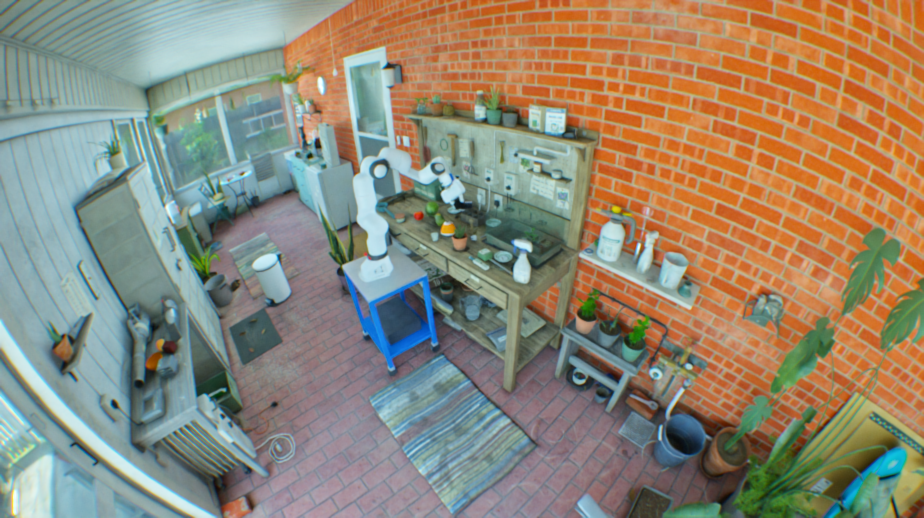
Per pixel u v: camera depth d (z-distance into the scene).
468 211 2.162
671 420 1.559
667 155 1.252
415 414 1.936
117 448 0.666
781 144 0.839
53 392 0.414
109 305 1.127
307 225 4.221
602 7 1.104
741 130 0.949
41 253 0.539
